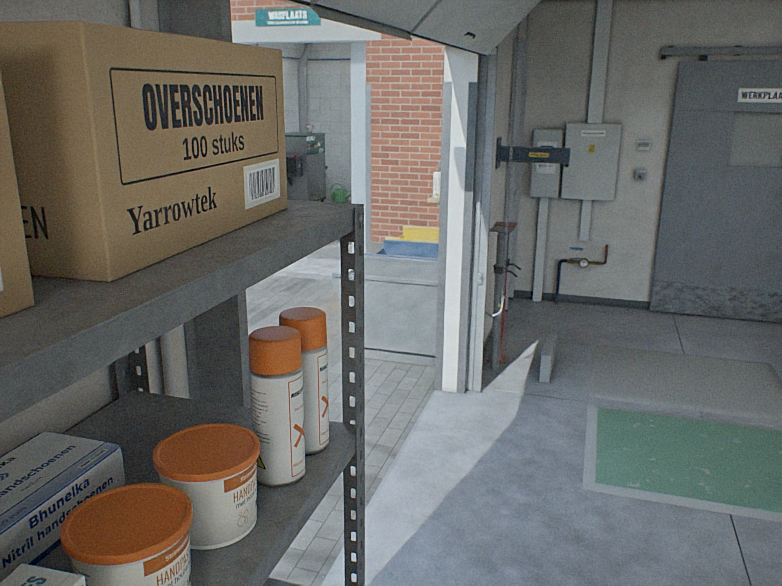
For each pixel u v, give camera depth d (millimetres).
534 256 6565
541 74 6106
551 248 6496
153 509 666
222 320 1327
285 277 7388
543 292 6633
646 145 5986
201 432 817
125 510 664
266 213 842
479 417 4257
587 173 6083
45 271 569
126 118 559
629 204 6182
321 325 919
